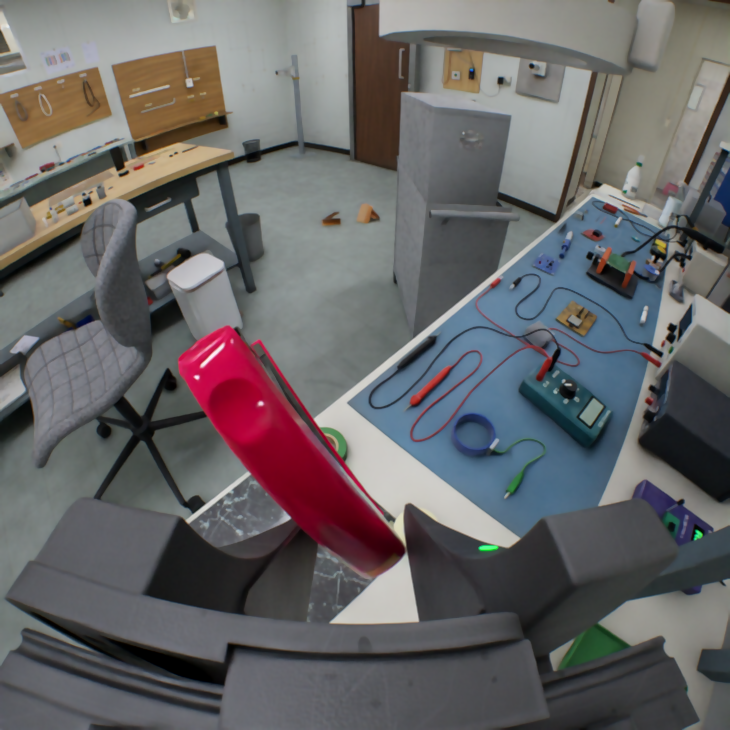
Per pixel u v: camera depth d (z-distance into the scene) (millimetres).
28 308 2013
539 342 579
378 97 3054
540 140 2418
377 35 2535
